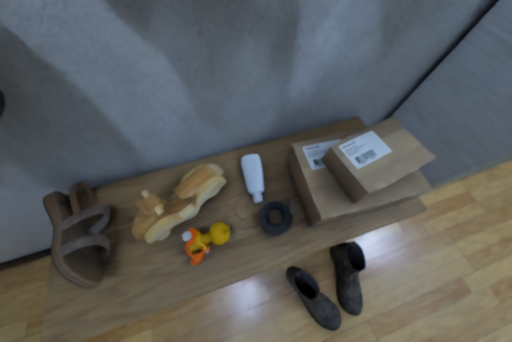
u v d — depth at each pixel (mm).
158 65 291
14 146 332
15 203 466
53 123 318
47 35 222
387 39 388
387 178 321
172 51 280
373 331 714
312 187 376
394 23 360
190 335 703
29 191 445
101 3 213
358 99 547
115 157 437
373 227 439
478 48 413
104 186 478
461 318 734
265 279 787
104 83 288
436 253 839
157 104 350
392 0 319
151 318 724
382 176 322
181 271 395
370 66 442
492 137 433
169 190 475
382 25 355
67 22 218
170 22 248
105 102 315
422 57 474
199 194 387
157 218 354
